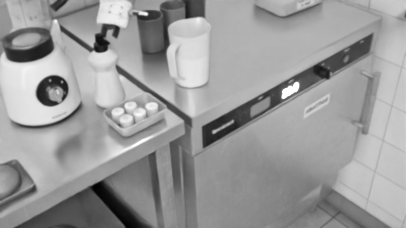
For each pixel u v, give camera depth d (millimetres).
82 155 949
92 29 1418
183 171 1193
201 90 1125
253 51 1270
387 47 1469
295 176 1511
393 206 1718
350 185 1851
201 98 1098
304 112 1363
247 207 1393
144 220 1584
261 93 1179
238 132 1189
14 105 1000
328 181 1845
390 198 1714
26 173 900
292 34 1342
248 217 1425
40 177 902
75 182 903
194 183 1170
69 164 929
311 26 1378
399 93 1503
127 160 970
